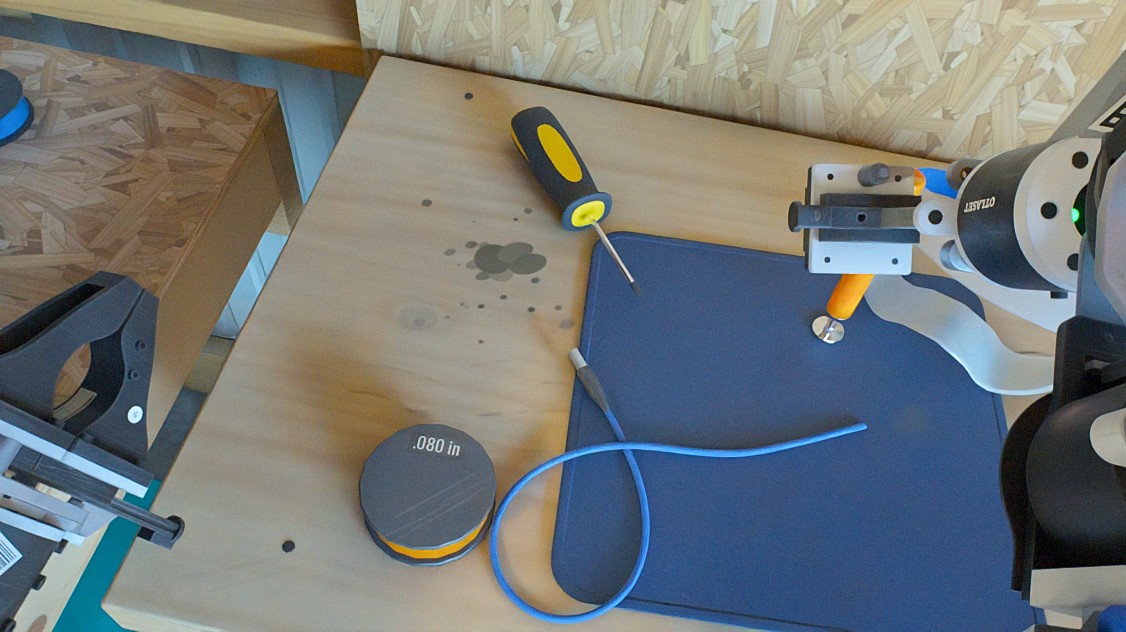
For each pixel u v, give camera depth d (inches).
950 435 21.28
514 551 18.90
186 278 26.50
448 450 19.03
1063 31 23.54
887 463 20.71
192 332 27.60
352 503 19.26
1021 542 10.60
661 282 23.39
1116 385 10.71
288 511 19.05
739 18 25.11
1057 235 12.05
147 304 14.78
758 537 19.39
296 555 18.50
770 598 18.61
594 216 24.04
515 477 19.91
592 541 19.05
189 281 26.73
